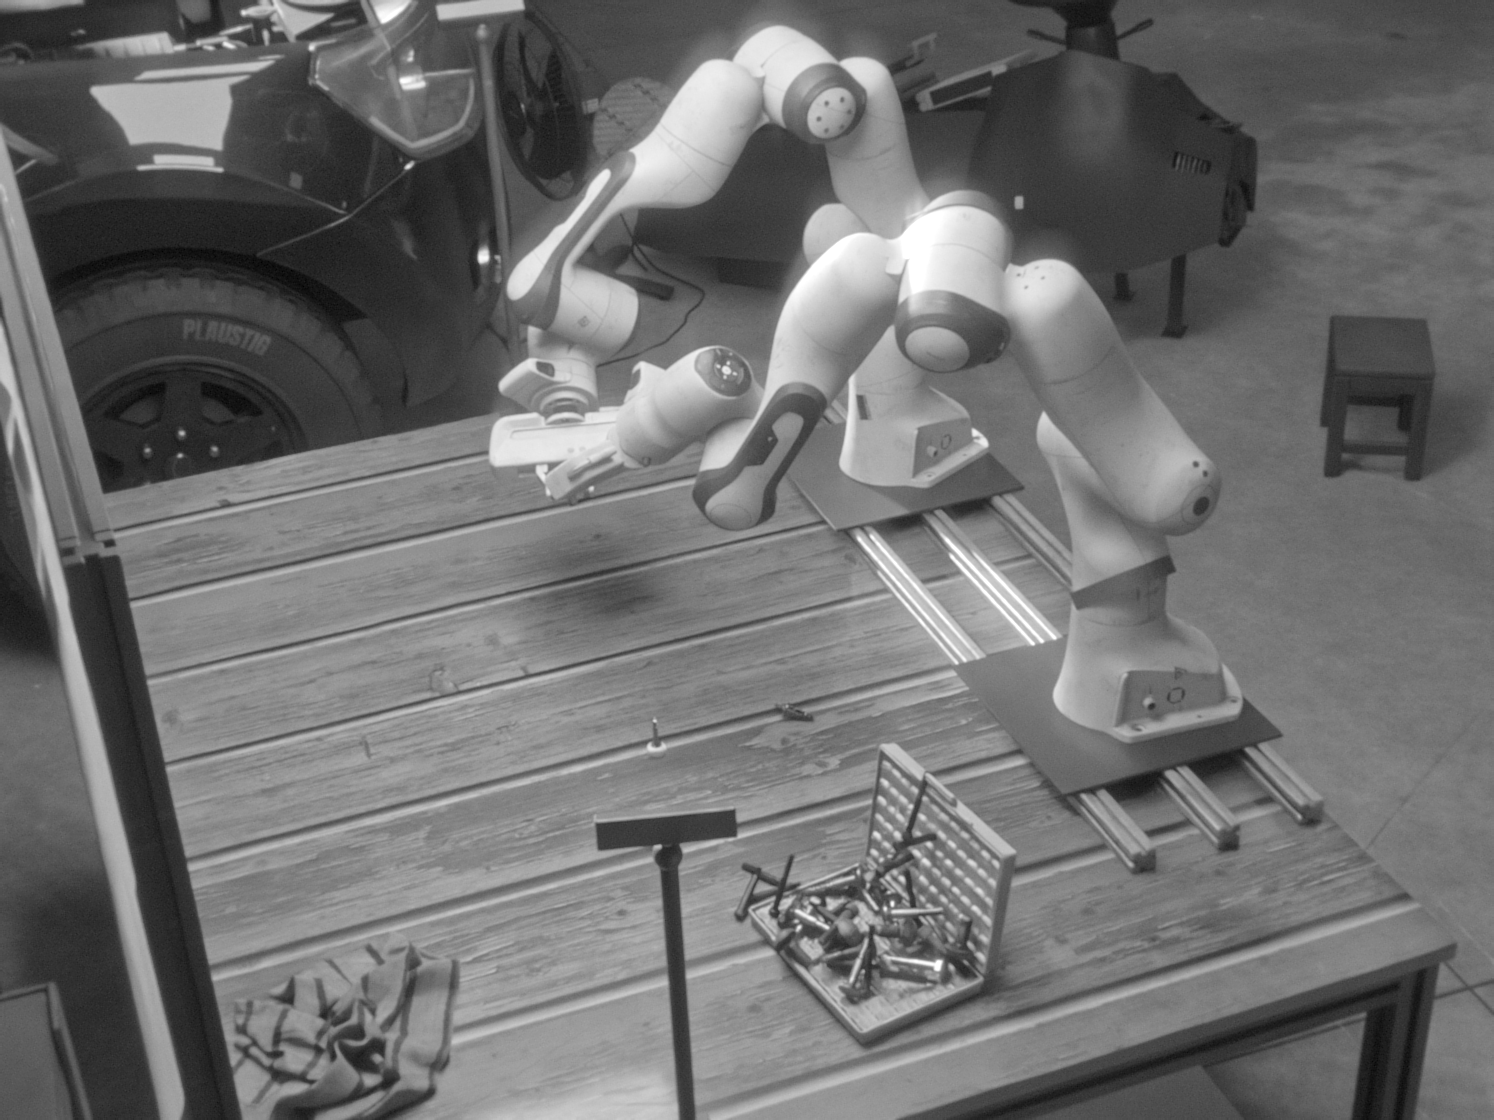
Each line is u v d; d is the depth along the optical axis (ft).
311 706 9.272
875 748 8.832
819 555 10.133
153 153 12.335
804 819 8.460
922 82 17.825
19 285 6.661
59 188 12.212
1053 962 7.704
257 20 14.069
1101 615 8.458
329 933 8.016
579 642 9.599
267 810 8.667
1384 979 7.649
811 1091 7.226
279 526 10.596
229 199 12.521
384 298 13.154
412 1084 7.232
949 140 16.813
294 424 13.412
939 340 7.488
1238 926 7.821
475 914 8.070
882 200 9.633
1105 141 16.105
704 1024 7.519
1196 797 8.304
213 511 10.753
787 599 9.821
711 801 8.584
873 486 10.419
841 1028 7.472
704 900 8.077
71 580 5.175
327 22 13.735
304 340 13.119
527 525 10.494
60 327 12.631
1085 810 8.362
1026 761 8.712
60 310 12.663
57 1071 3.382
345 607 9.936
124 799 5.513
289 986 7.650
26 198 12.185
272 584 10.137
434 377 13.756
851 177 9.578
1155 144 16.096
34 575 13.268
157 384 13.772
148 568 10.313
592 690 9.278
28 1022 3.429
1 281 6.618
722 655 9.460
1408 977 7.744
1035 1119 9.188
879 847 8.046
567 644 9.590
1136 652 8.518
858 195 9.633
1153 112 16.088
